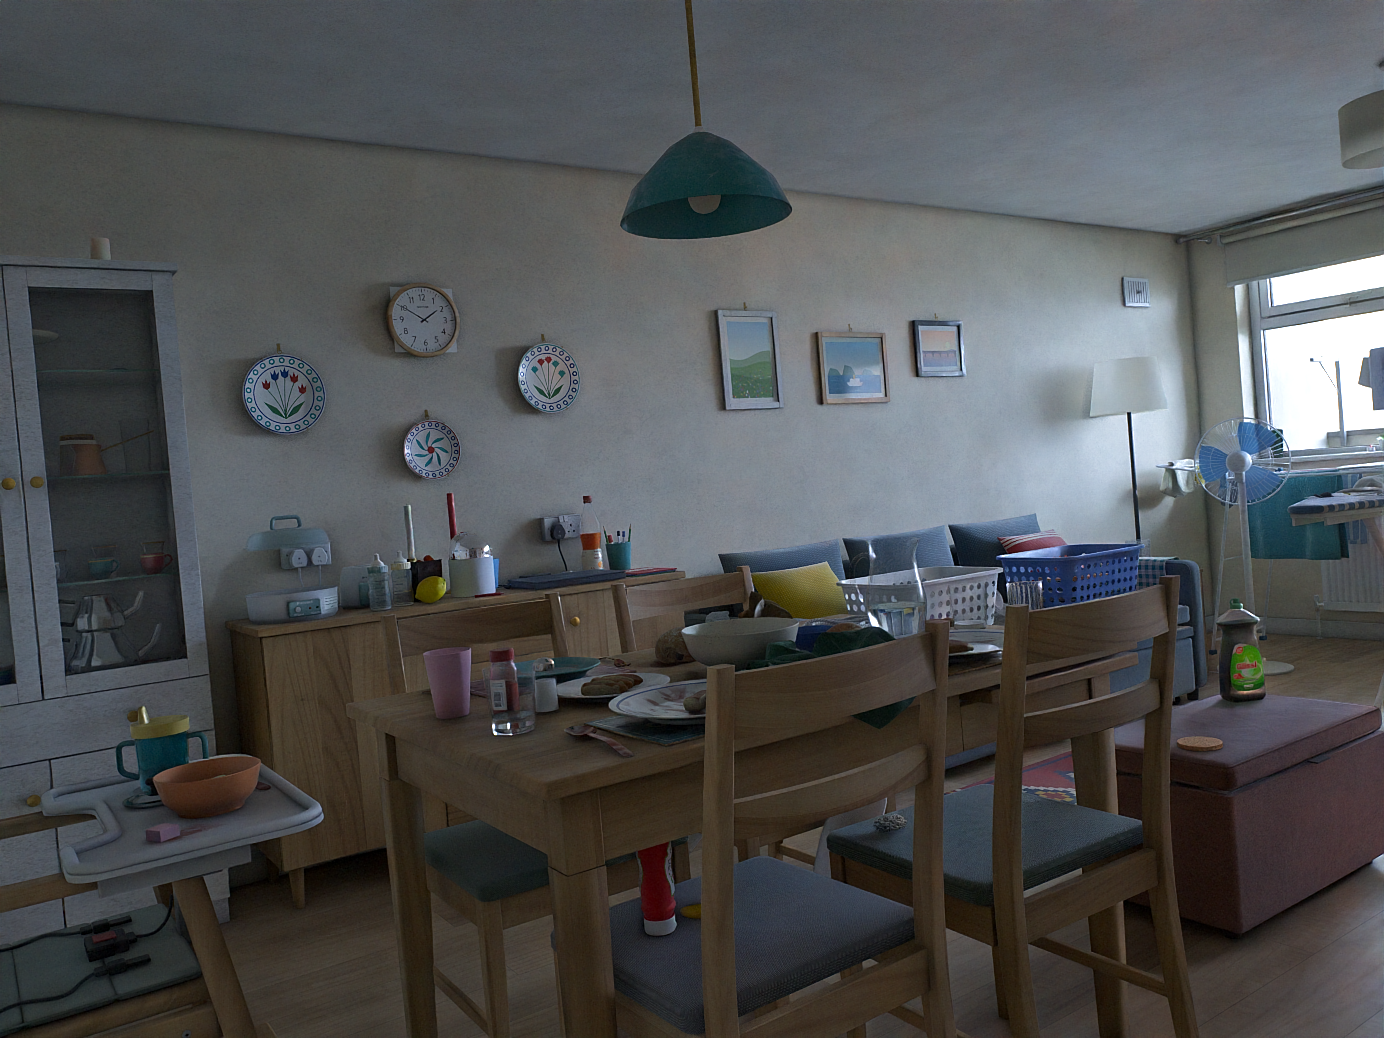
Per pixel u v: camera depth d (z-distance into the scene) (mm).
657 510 4167
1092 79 3531
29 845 2687
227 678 3276
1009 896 1588
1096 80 3544
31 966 1349
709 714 1243
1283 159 4750
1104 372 5498
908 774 1431
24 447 2705
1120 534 5837
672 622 3699
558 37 2867
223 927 2945
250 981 2584
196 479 3243
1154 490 6026
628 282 4122
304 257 3441
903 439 4929
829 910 1571
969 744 1779
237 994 1274
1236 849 2325
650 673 1892
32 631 2703
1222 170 4854
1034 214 5418
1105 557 4304
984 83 3484
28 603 2700
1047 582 4258
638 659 2181
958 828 1876
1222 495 5615
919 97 3565
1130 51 3311
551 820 1375
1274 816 2415
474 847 1998
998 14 2955
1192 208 5583
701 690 1623
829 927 1515
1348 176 5167
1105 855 1770
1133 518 5908
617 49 2976
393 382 3593
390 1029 2286
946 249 5127
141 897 2823
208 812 1359
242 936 2870
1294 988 2144
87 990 1264
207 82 2968
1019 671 1549
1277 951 2304
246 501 3321
